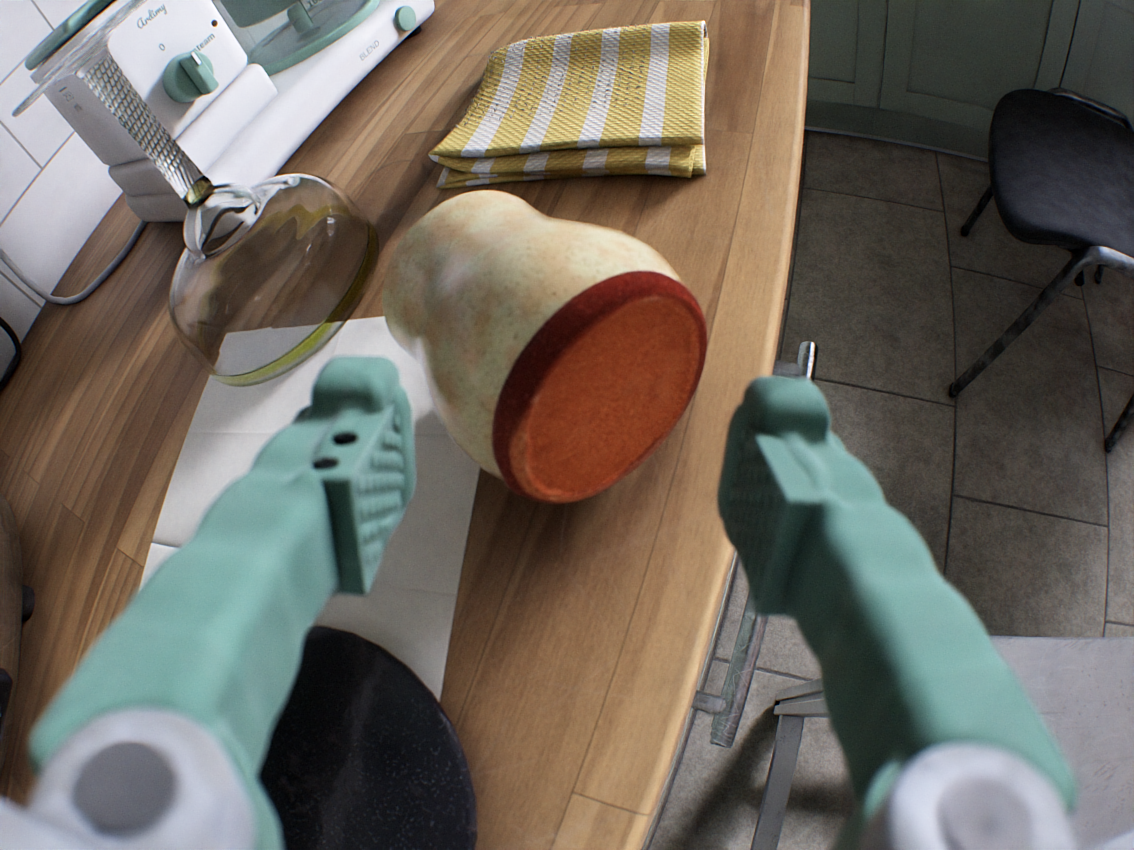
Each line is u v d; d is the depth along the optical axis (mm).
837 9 1103
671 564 180
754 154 254
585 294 136
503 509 203
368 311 267
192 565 60
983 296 1146
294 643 68
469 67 363
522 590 188
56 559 256
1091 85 885
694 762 901
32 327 405
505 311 139
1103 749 183
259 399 260
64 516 269
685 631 169
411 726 164
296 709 173
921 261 1232
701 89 268
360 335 260
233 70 297
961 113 1184
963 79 1101
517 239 149
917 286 1205
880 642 55
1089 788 177
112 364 320
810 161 1463
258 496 76
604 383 152
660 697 162
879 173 1388
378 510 94
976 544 927
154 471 261
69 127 387
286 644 65
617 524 191
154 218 361
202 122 294
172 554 62
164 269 352
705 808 857
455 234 171
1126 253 592
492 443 149
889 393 1114
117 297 360
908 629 55
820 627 73
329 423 101
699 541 181
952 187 1309
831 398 1143
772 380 107
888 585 63
